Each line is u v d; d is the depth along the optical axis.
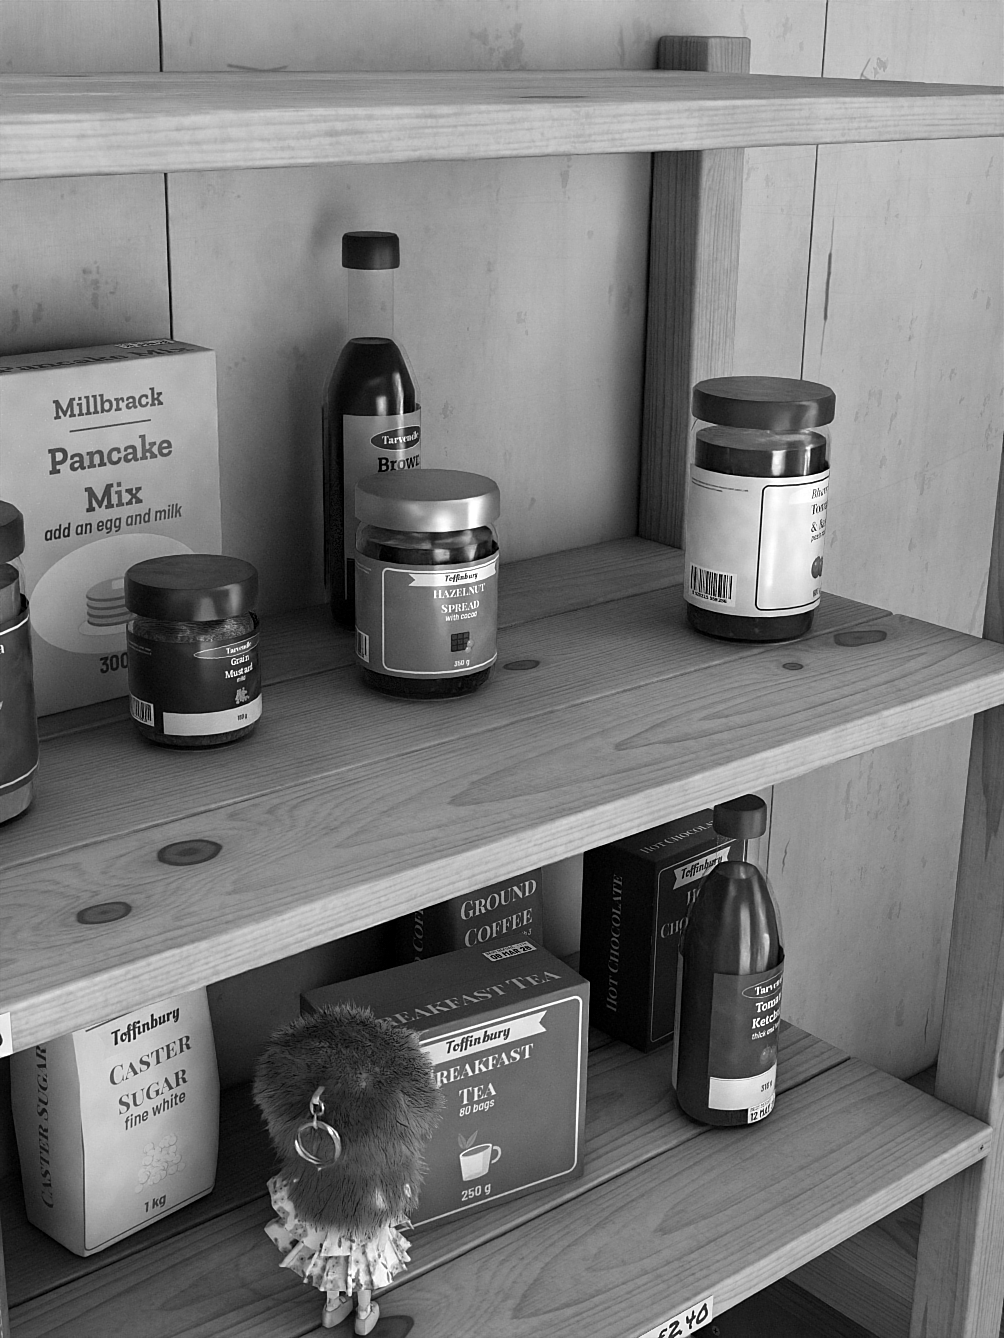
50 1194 1.017
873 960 1.626
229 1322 0.972
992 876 1.121
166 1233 1.042
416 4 1.069
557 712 0.960
